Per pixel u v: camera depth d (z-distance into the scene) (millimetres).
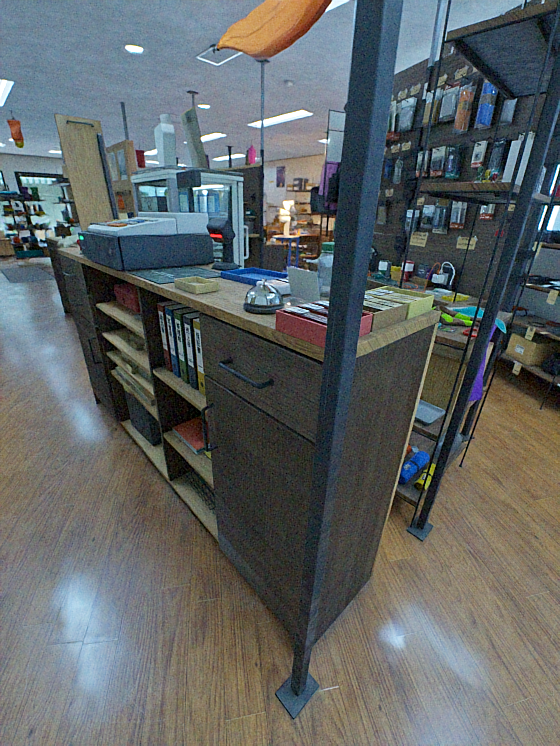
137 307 1327
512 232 795
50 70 3248
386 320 574
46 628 932
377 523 923
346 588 942
